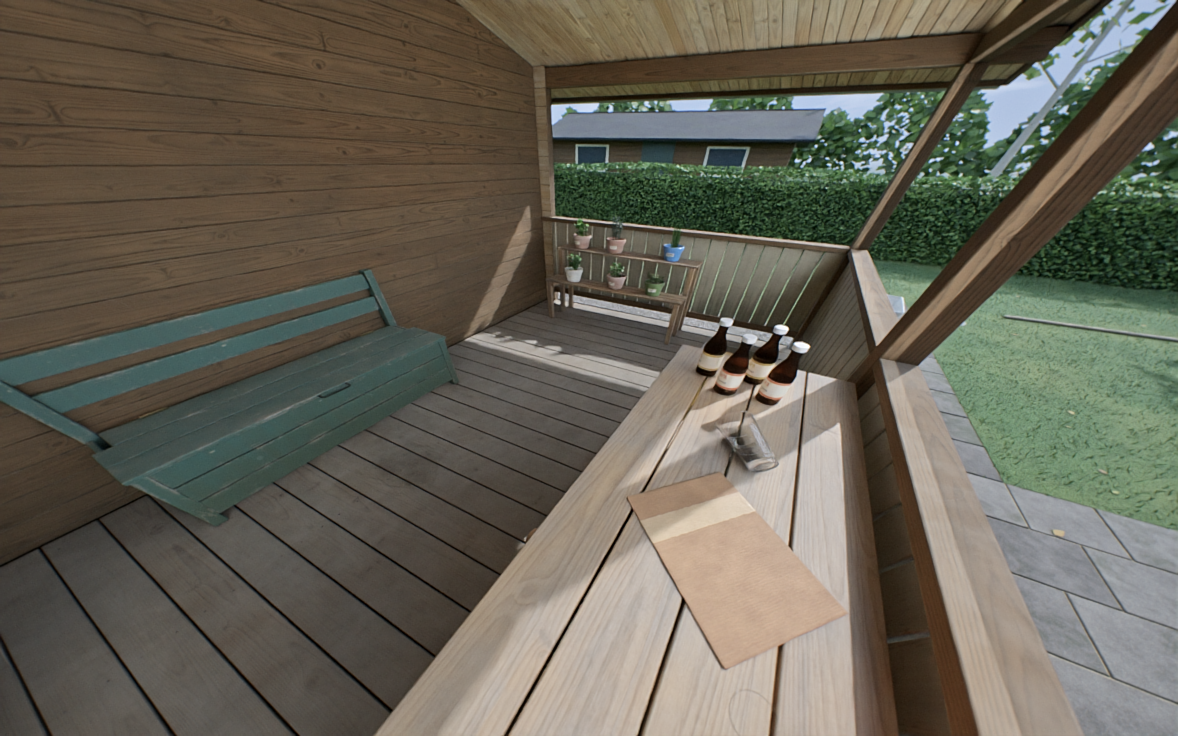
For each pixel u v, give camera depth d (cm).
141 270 121.1
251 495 148.0
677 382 98.2
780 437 79.7
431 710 39.4
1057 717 33.2
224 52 117.3
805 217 547.1
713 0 148.6
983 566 45.6
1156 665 104.3
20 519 120.7
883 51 159.2
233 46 118.4
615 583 51.7
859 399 103.5
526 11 172.2
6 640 103.2
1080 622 114.2
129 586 116.5
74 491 128.9
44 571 120.0
